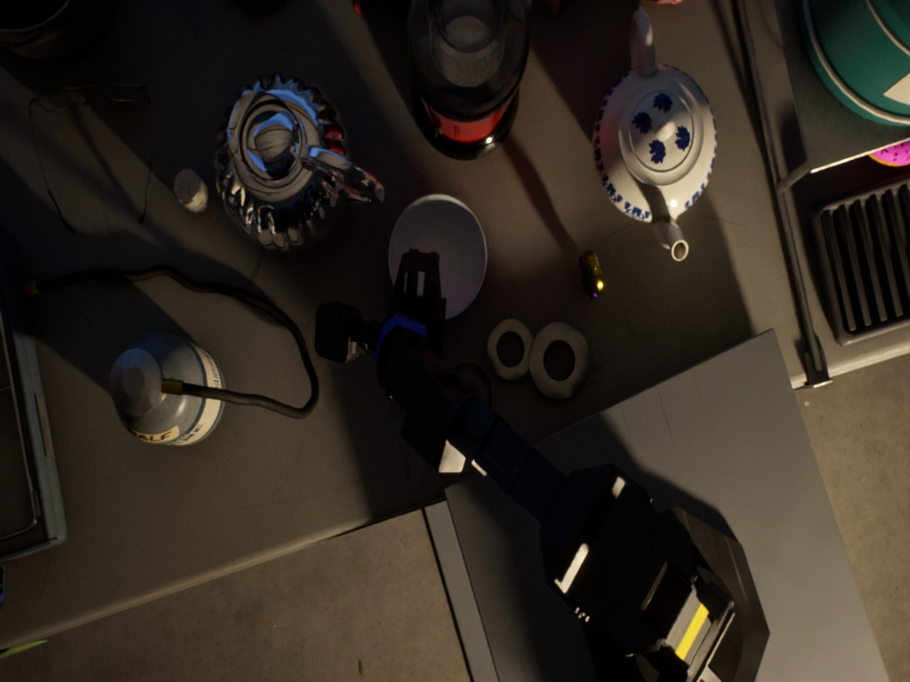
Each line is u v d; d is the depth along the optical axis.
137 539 1.430
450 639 2.152
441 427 1.132
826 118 1.301
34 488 1.379
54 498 1.391
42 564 1.430
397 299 1.295
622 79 1.375
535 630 1.384
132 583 1.427
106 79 1.463
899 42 1.110
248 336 1.444
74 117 1.461
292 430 1.436
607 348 1.439
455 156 1.448
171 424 1.262
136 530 1.431
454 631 2.152
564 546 1.010
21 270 1.450
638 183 1.352
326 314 1.279
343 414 1.437
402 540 2.163
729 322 1.440
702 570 1.306
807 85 1.303
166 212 1.453
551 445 1.397
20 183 1.457
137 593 1.427
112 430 1.438
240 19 1.466
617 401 1.435
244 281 1.447
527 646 1.383
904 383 2.172
